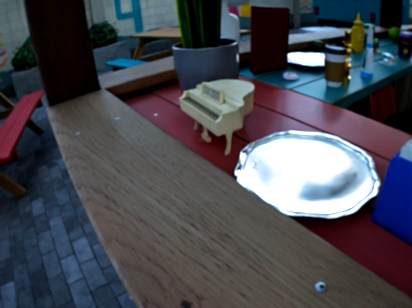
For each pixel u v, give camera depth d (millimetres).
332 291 178
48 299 1158
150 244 237
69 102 606
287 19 777
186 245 234
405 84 2141
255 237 235
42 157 2452
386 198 266
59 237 1548
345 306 165
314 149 411
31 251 1442
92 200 294
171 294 192
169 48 6522
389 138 449
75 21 563
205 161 345
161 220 263
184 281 202
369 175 340
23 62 4178
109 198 296
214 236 241
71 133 453
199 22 559
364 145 437
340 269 194
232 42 626
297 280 192
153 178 323
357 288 176
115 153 380
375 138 454
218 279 201
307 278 192
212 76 571
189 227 253
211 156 448
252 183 353
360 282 180
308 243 222
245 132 508
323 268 198
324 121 524
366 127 491
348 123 510
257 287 192
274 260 212
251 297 185
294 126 514
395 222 262
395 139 445
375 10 5275
